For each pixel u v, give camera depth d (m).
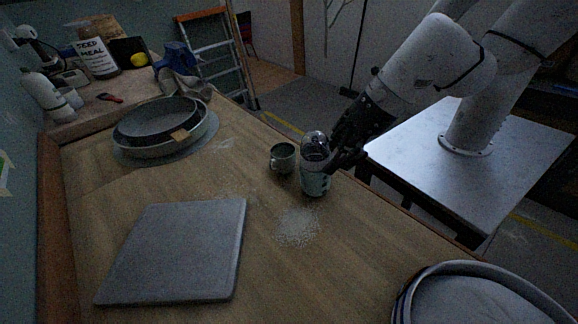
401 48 0.330
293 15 2.711
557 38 0.342
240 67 2.242
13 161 0.517
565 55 1.168
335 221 0.479
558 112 1.143
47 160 0.624
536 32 0.348
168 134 0.669
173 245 0.453
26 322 0.316
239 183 0.581
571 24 0.326
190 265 0.421
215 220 0.488
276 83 3.024
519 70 0.390
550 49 0.354
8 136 0.561
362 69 2.421
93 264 0.454
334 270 0.407
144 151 0.652
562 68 1.298
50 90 0.744
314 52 2.814
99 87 1.030
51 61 1.226
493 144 0.588
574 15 0.319
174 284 0.398
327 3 2.351
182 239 0.461
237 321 0.363
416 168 0.563
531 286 0.304
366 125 0.380
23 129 0.657
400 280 0.387
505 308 0.270
